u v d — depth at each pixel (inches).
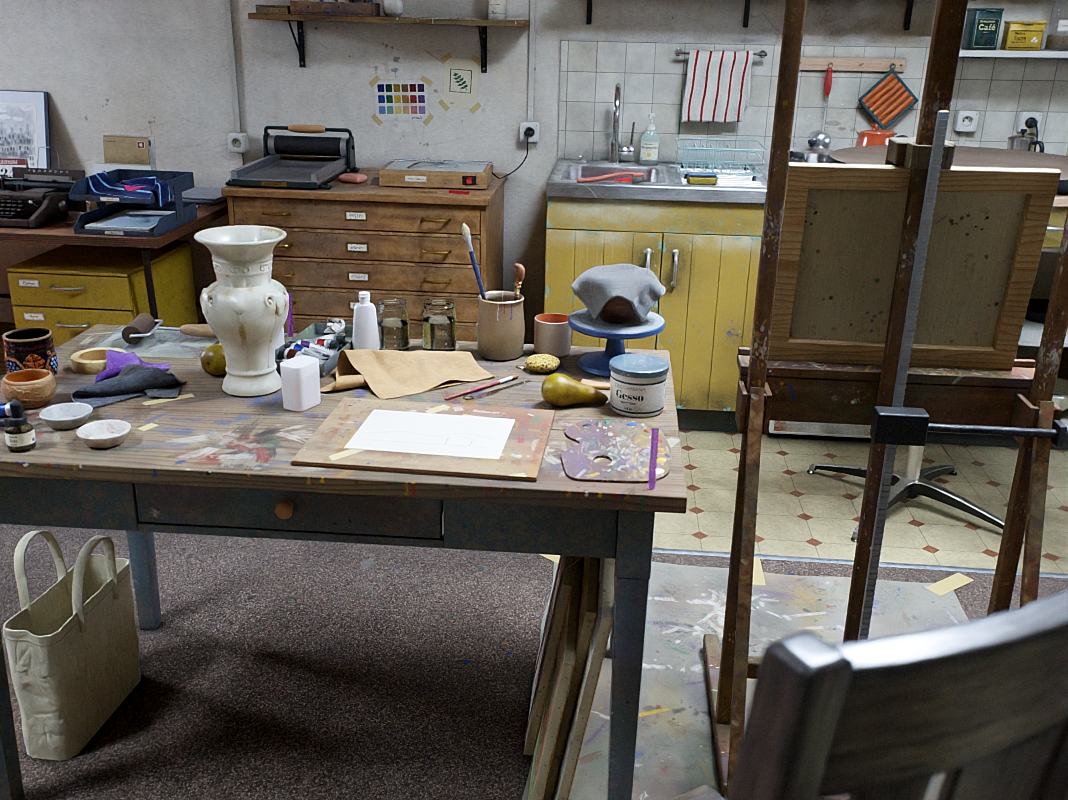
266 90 161.64
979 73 152.22
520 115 159.73
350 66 159.35
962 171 72.99
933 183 70.69
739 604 78.16
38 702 83.17
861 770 25.07
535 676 93.08
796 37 68.71
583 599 77.69
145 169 145.55
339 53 158.84
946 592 111.77
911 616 107.18
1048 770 30.56
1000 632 25.11
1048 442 75.45
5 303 177.38
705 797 56.42
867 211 75.50
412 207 142.78
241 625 103.06
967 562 118.03
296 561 114.96
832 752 24.48
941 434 149.89
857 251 76.88
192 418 74.24
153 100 163.62
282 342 89.52
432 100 160.05
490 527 68.16
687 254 142.04
